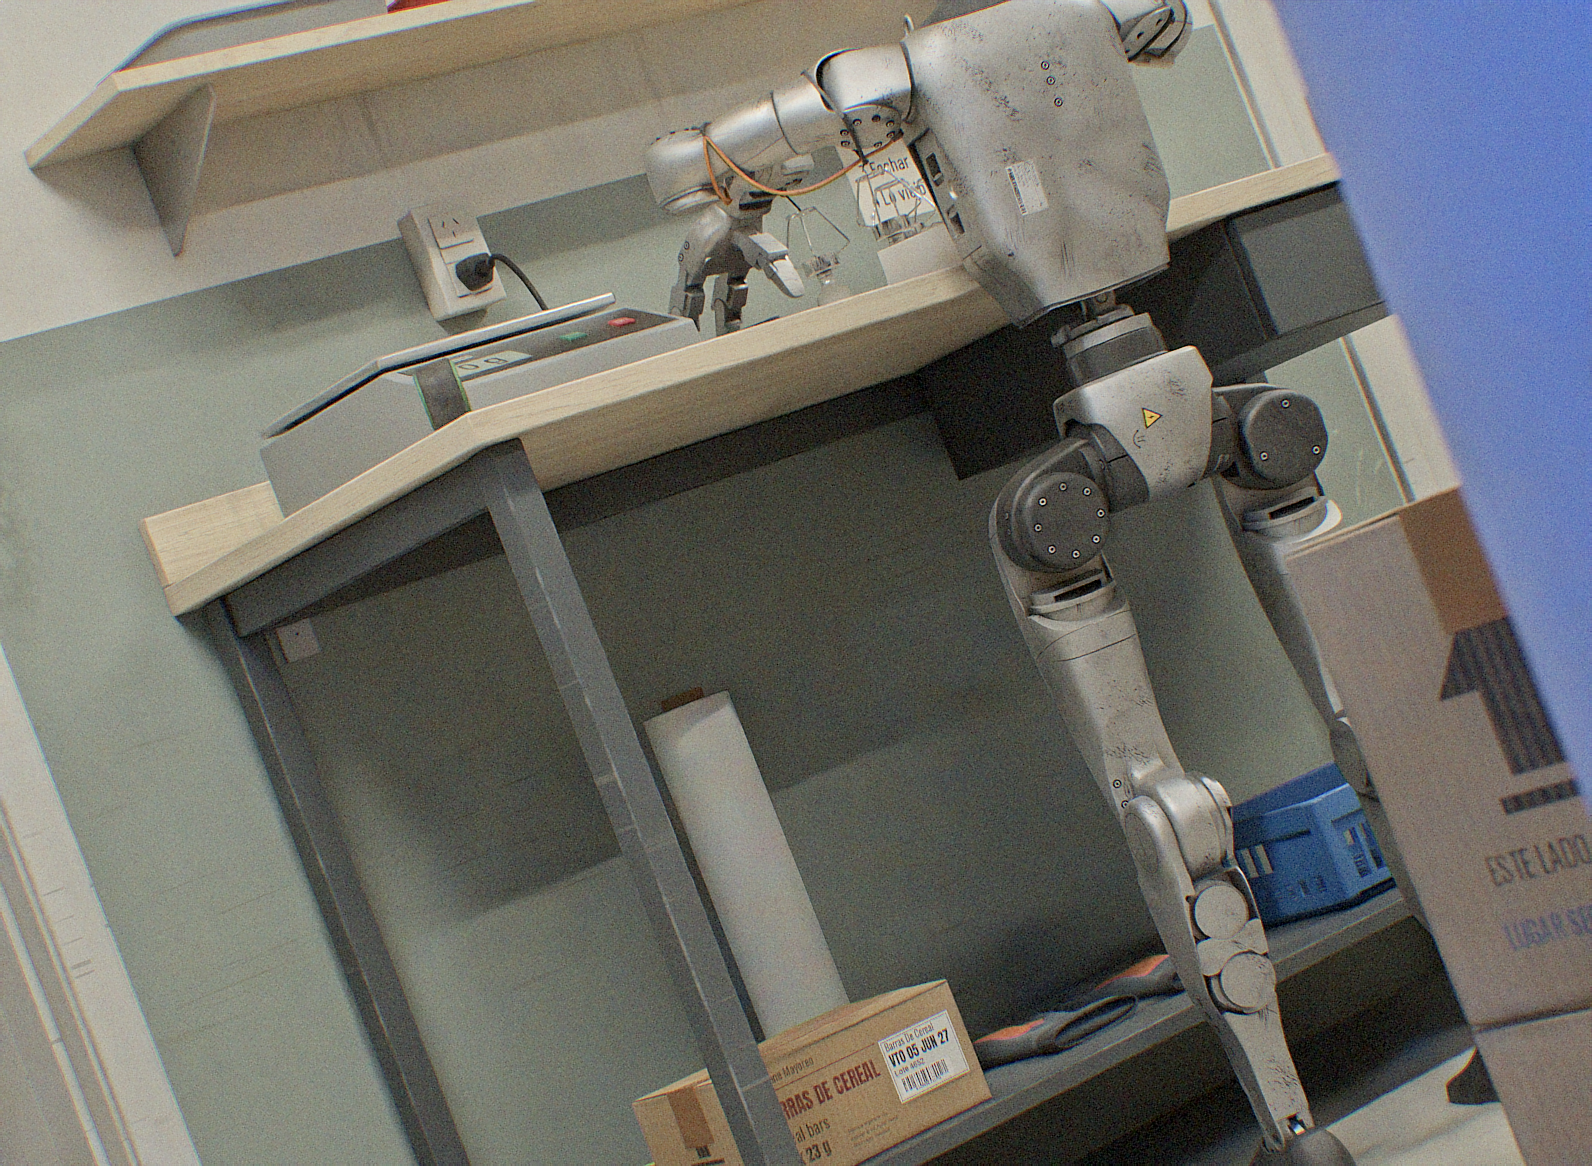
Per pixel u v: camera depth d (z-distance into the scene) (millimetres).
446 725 3698
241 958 3505
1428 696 1478
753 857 3671
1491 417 645
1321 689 3401
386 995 3517
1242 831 3819
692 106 4079
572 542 3841
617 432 3427
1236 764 4294
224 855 3522
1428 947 4396
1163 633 4280
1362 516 4515
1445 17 603
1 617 3452
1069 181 3303
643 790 3094
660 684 3859
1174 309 3746
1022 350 3939
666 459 3871
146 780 3495
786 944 3668
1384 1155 3334
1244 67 4577
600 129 3998
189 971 3471
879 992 3920
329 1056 3532
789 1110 3220
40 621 3474
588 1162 3665
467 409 3159
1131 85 3339
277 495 3484
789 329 3279
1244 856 4265
